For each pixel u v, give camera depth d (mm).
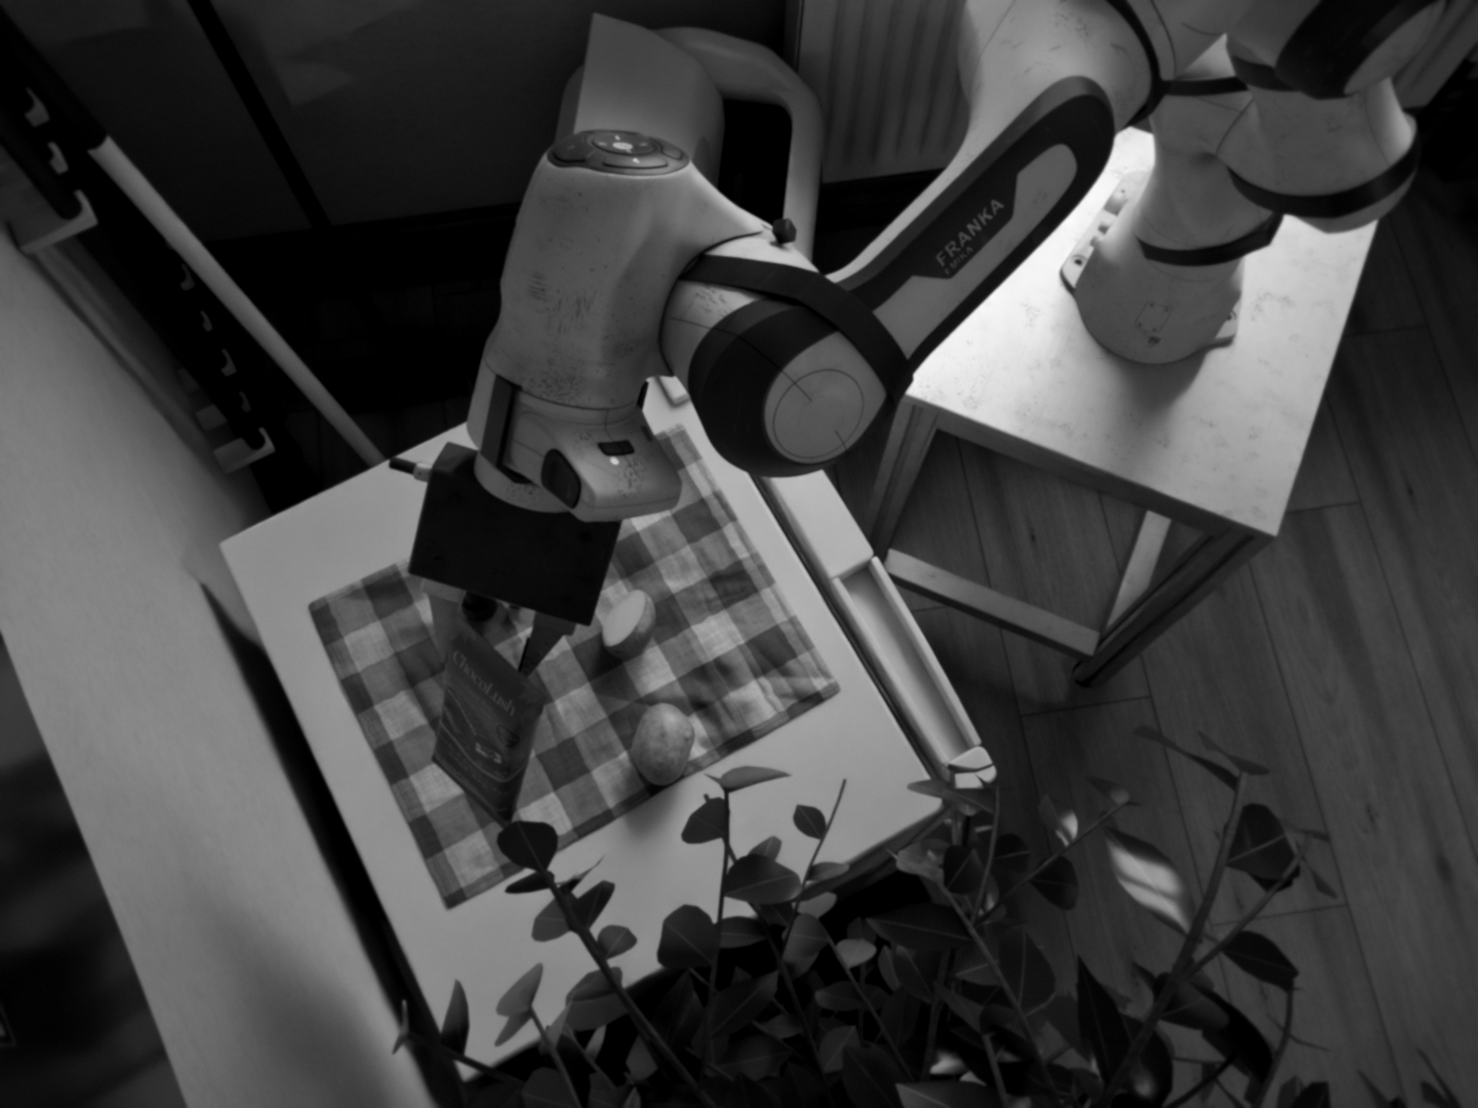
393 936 1245
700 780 1123
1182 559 1548
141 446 1257
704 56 1614
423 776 1123
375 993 1065
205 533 1348
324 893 1068
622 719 1139
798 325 667
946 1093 573
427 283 2217
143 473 1205
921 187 2166
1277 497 1365
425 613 1169
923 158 1931
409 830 1111
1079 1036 634
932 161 1942
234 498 1647
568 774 1124
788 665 1154
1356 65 776
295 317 2202
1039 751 1972
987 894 883
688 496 1203
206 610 1172
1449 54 1883
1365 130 1034
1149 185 1249
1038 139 678
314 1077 808
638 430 761
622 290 704
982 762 1134
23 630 712
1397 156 1052
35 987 518
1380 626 2031
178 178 1902
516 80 1814
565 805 1116
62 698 717
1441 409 2146
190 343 1426
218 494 1546
